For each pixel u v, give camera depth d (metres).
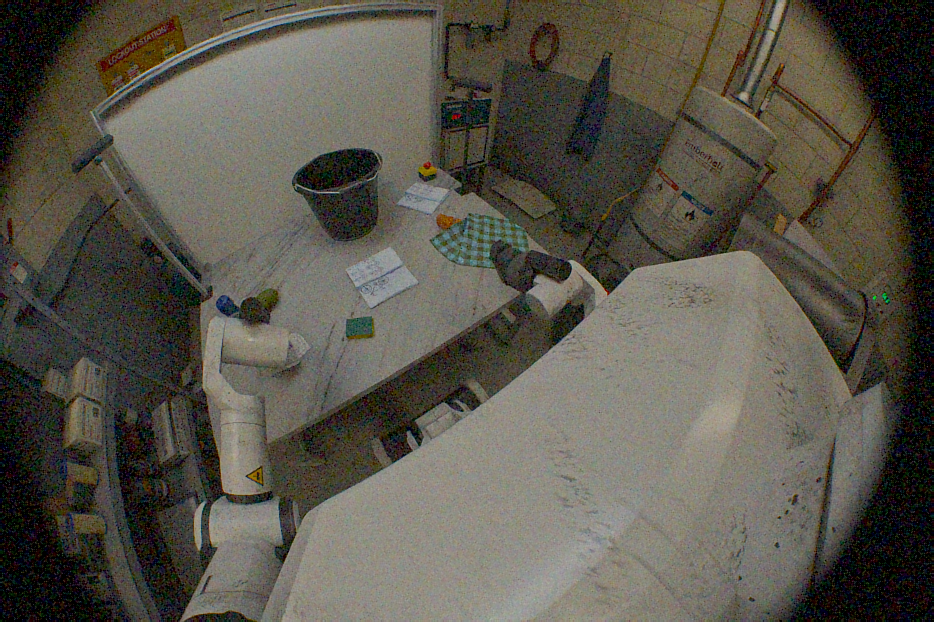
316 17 0.458
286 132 0.721
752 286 0.052
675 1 0.501
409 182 1.181
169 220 0.599
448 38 1.326
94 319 0.502
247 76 0.485
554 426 0.053
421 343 0.709
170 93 0.342
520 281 0.506
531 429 0.055
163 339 1.043
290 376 0.626
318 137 0.815
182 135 0.462
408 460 0.060
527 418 0.059
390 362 0.672
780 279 0.084
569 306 1.452
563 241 2.038
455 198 1.109
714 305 0.056
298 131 0.748
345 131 0.865
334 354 0.675
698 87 0.588
